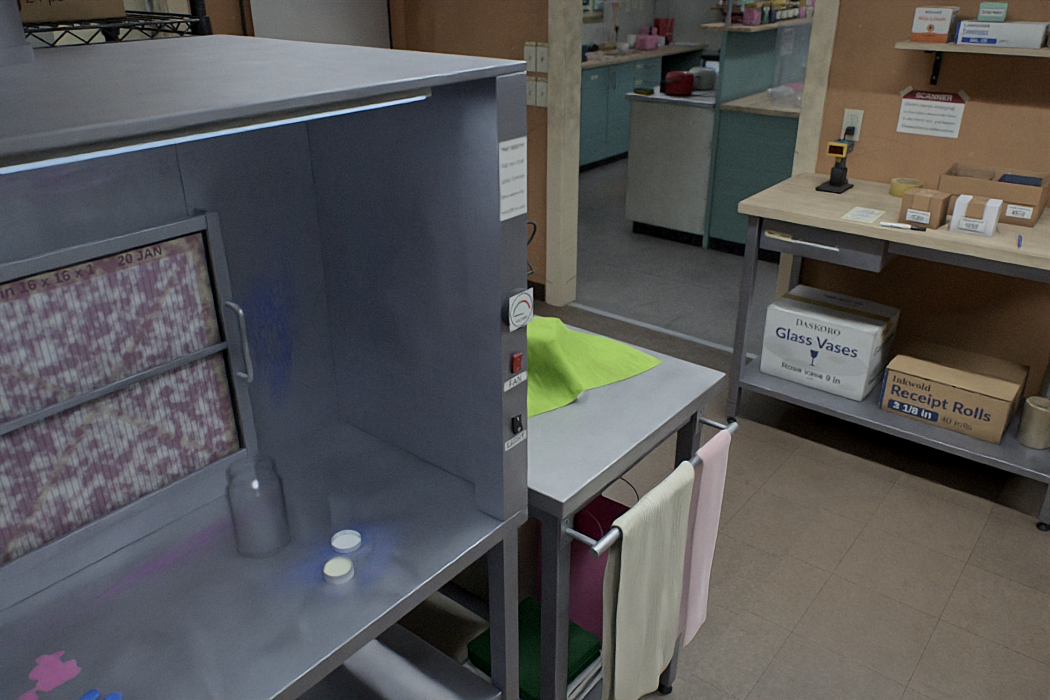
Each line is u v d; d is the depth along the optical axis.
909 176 3.108
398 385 1.412
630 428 1.534
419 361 1.353
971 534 2.673
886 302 3.323
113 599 1.132
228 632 1.075
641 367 1.758
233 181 1.252
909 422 2.920
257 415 1.407
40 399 1.085
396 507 1.318
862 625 2.313
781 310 3.126
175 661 1.032
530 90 4.060
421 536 1.251
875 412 2.985
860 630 2.296
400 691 1.463
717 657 2.210
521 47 4.013
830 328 3.028
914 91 2.998
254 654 1.041
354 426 1.542
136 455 1.216
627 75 7.152
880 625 2.312
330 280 1.432
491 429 1.224
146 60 1.057
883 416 2.959
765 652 2.225
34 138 0.619
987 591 2.434
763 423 3.310
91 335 1.116
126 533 1.227
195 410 1.275
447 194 1.183
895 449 3.132
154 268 1.160
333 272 1.419
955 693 2.099
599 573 1.858
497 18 4.044
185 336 1.227
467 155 1.068
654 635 1.635
